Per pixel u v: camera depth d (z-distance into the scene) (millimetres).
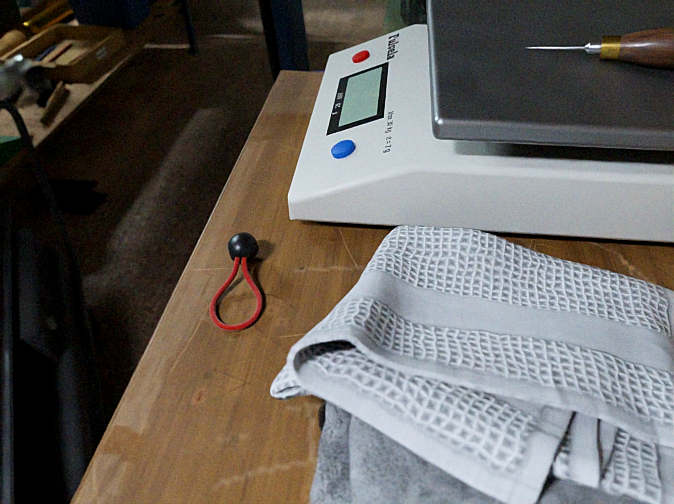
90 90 2072
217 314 371
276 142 541
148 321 1516
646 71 402
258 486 282
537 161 385
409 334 289
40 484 912
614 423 250
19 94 2050
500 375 263
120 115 2421
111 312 1542
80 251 1738
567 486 223
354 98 505
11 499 770
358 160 418
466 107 362
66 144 2236
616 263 407
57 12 2560
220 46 3015
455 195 395
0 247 1165
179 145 2224
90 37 2427
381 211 412
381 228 439
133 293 1597
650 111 356
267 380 331
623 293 345
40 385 1052
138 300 1576
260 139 546
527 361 276
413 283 340
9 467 803
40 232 1811
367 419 242
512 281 347
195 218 1862
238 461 292
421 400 243
